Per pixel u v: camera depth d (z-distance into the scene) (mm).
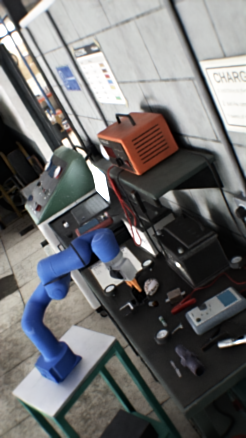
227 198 1717
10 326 4037
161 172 1666
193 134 1647
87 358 1803
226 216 1832
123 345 3070
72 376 1757
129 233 2498
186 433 2273
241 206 1521
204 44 1240
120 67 1895
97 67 2145
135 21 1524
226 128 1407
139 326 1738
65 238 2634
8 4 3095
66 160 3070
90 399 2798
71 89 2837
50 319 3805
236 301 1527
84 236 1619
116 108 2275
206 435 1390
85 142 3461
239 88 1193
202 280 1751
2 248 5809
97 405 2728
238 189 1587
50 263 1583
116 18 1644
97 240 1544
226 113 1327
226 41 1144
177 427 2327
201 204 2007
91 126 2978
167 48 1438
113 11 1631
